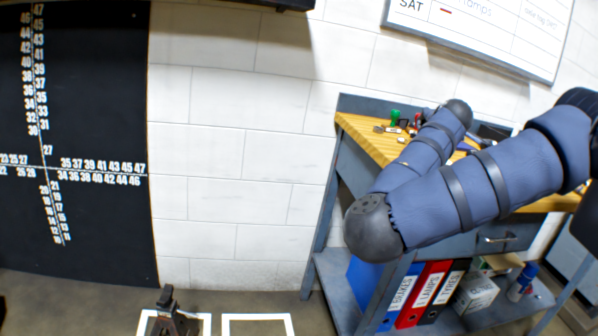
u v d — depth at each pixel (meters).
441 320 0.997
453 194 0.321
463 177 0.322
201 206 1.167
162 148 1.034
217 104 1.002
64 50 0.801
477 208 0.313
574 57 1.145
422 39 1.010
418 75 1.073
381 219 0.351
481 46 1.035
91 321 1.053
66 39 0.787
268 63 0.970
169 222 1.175
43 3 0.714
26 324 0.922
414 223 0.336
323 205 1.192
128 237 1.159
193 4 0.841
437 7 0.944
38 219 1.044
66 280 1.198
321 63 0.998
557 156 0.274
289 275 1.415
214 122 1.028
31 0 0.706
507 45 1.048
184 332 1.134
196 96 0.976
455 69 1.084
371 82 1.058
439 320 0.997
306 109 1.065
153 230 1.179
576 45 1.115
